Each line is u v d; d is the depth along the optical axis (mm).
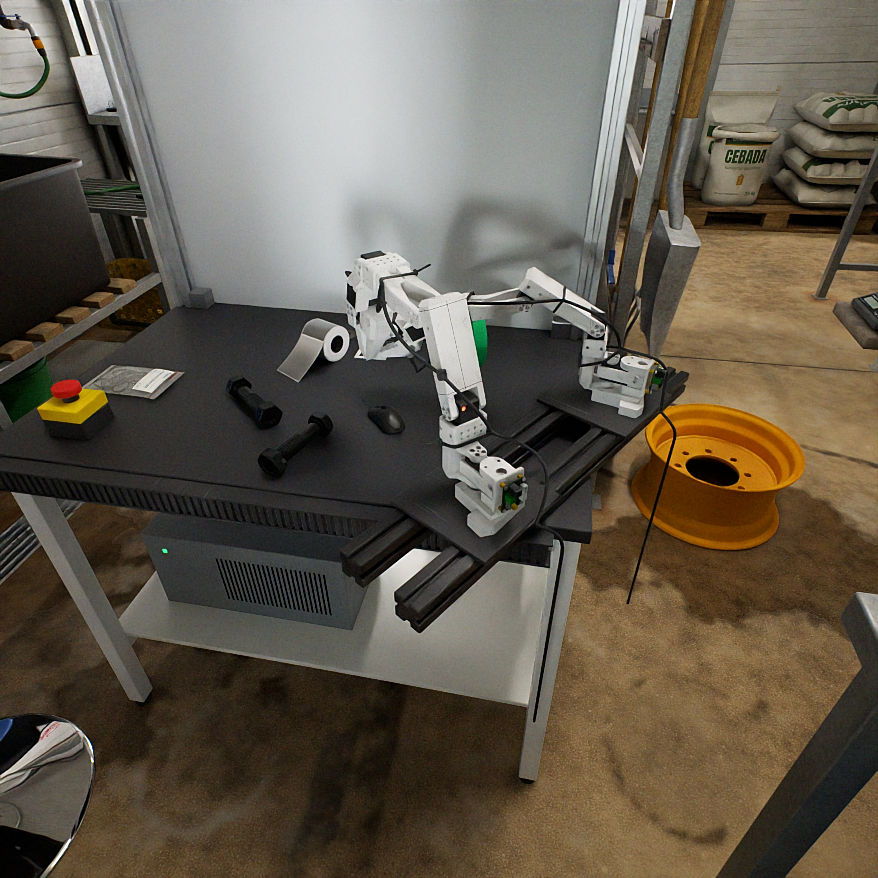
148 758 1278
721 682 1412
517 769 1252
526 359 1164
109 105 2880
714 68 4383
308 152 1154
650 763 1263
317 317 1327
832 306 3145
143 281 2500
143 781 1241
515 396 1053
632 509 1892
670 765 1260
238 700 1379
